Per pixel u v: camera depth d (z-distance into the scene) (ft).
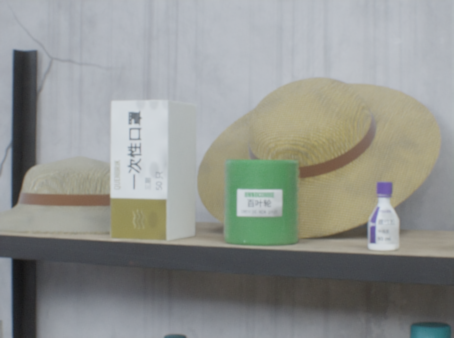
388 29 5.490
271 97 5.083
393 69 5.481
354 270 4.061
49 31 6.439
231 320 5.912
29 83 6.439
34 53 6.420
